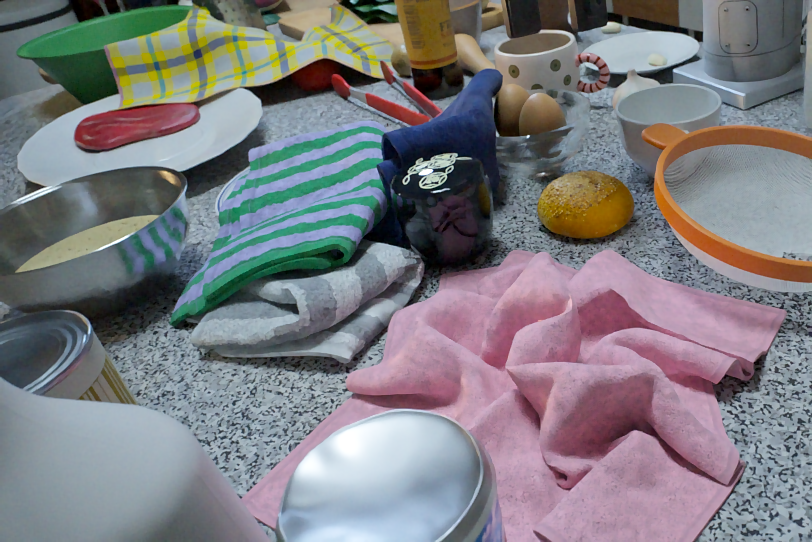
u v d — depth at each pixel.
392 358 0.430
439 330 0.424
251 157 0.621
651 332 0.402
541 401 0.369
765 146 0.537
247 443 0.409
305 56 0.904
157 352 0.494
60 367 0.304
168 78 0.938
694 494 0.338
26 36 2.381
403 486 0.230
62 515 0.202
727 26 0.706
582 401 0.349
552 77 0.727
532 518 0.337
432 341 0.401
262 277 0.490
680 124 0.559
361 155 0.576
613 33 0.985
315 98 0.913
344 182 0.565
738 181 0.592
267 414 0.427
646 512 0.329
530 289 0.407
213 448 0.409
